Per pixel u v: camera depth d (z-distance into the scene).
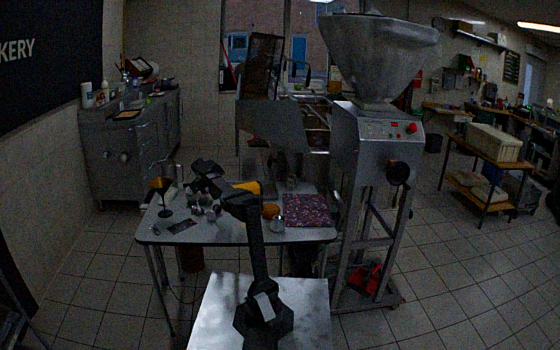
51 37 1.559
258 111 1.593
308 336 0.889
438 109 4.253
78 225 2.205
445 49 4.247
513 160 2.319
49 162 1.771
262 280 0.877
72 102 2.084
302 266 1.870
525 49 4.306
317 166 1.760
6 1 0.922
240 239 1.227
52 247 1.735
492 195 2.389
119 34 2.920
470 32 3.923
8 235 1.211
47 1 1.371
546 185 3.588
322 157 1.738
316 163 1.752
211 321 0.927
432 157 4.462
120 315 1.543
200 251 1.979
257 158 4.071
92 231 2.308
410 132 1.228
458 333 1.449
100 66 2.524
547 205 2.882
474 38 4.186
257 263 0.858
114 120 2.307
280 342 0.864
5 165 1.225
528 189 2.521
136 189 2.543
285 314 0.969
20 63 1.252
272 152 3.461
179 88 4.024
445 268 2.060
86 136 2.284
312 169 1.764
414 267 2.104
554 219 2.598
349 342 1.504
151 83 3.554
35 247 1.505
